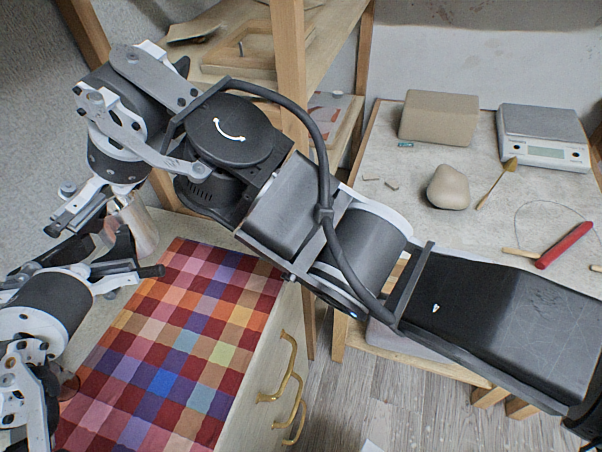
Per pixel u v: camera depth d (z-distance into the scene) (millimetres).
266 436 750
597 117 1002
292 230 227
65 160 582
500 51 960
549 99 1009
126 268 310
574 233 693
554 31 888
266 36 643
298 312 809
